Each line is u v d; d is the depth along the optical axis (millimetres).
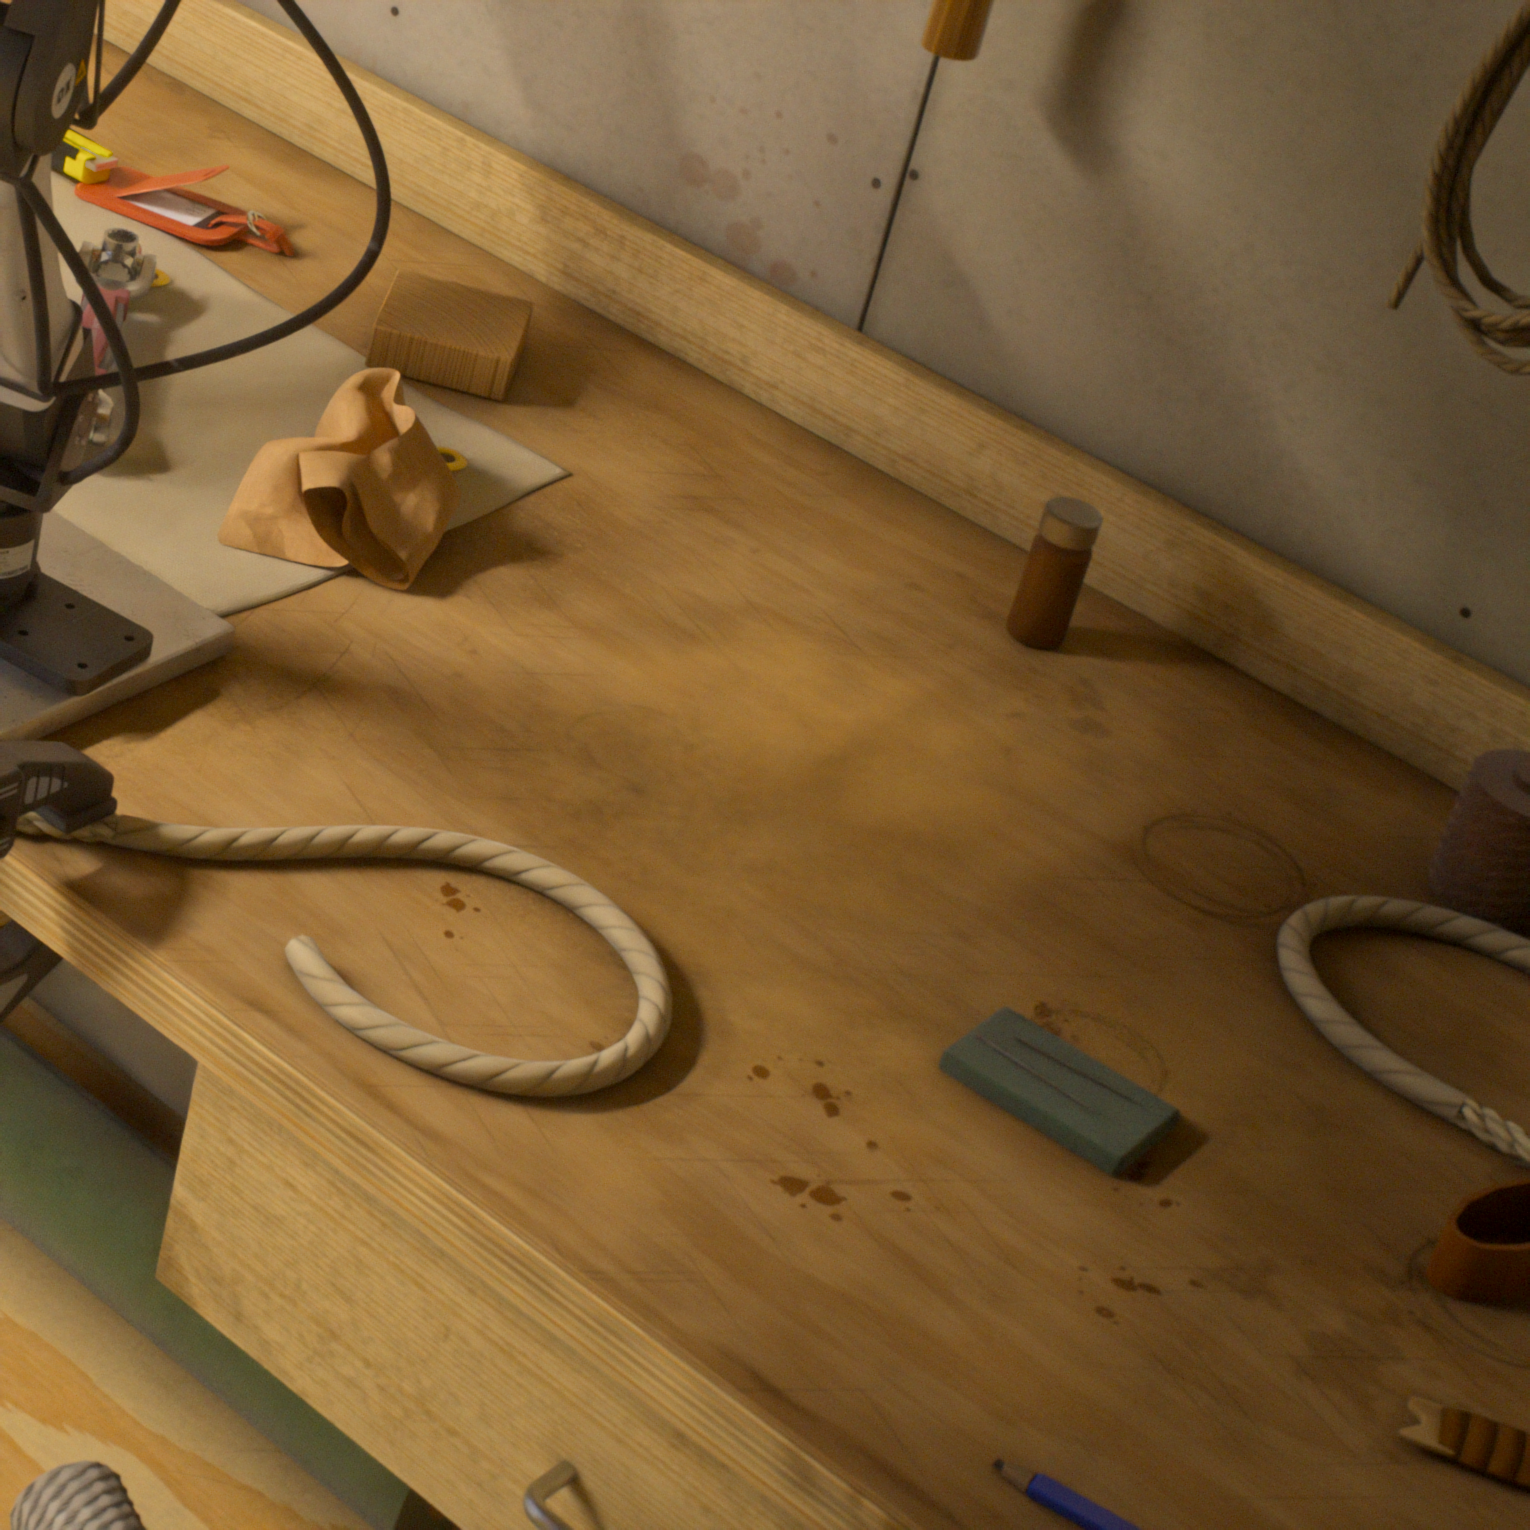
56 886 1776
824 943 1826
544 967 1773
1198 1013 1822
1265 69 2026
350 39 2508
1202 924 1891
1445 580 2034
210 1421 2365
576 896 1807
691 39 2301
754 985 1787
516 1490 1677
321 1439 2281
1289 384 2069
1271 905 1915
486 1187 1627
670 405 2296
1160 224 2100
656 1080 1711
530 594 2072
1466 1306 1659
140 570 1995
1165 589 2140
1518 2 1912
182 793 1853
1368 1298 1654
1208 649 2130
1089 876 1913
